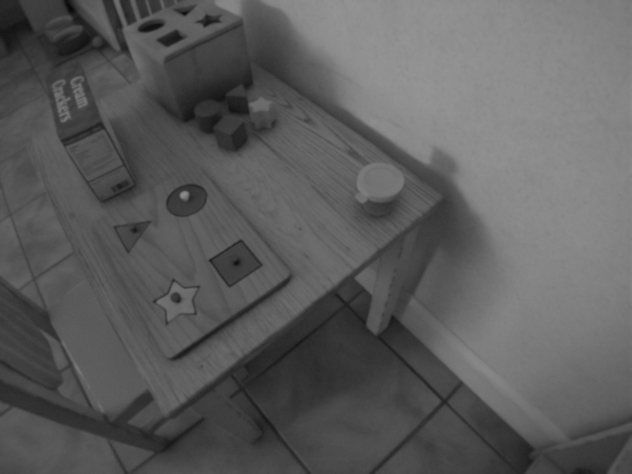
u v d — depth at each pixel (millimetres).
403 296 852
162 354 427
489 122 447
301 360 896
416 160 591
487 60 401
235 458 779
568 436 655
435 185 589
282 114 648
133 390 605
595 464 565
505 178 474
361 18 508
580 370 542
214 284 463
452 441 778
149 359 424
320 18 571
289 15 624
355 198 540
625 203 360
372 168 505
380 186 489
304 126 628
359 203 535
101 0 1527
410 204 531
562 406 624
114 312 458
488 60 400
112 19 1609
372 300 811
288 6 612
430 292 778
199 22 608
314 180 562
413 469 752
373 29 504
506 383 726
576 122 359
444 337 800
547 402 655
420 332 881
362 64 561
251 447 791
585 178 384
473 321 711
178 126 645
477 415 804
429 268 732
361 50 545
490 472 735
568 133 373
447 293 730
